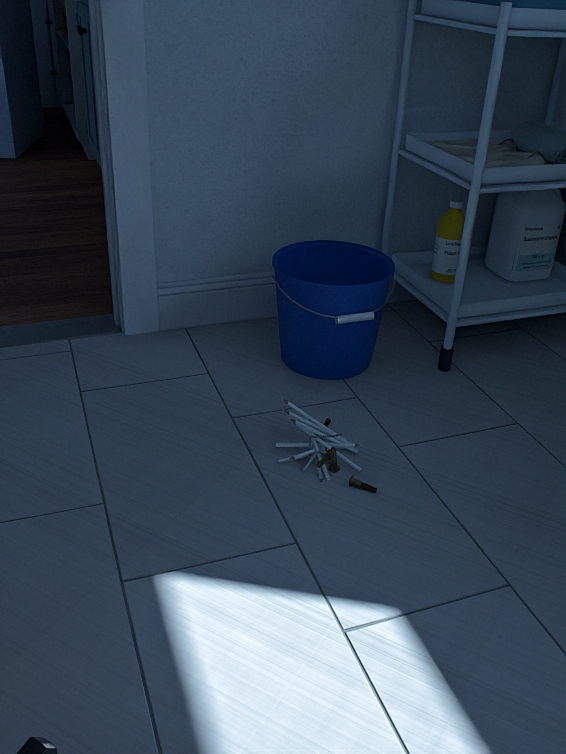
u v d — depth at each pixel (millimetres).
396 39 1748
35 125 3640
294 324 1669
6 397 1605
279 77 1699
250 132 1742
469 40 1813
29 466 1397
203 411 1590
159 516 1291
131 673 1007
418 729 950
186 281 1874
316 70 1720
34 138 3632
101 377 1695
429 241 2080
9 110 3258
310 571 1193
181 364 1763
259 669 1022
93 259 2325
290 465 1435
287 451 1474
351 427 1558
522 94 1943
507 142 1817
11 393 1620
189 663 1026
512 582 1185
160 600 1124
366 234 1996
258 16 1614
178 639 1062
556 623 1113
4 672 998
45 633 1059
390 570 1199
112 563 1187
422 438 1533
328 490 1372
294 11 1635
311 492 1365
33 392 1627
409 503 1349
